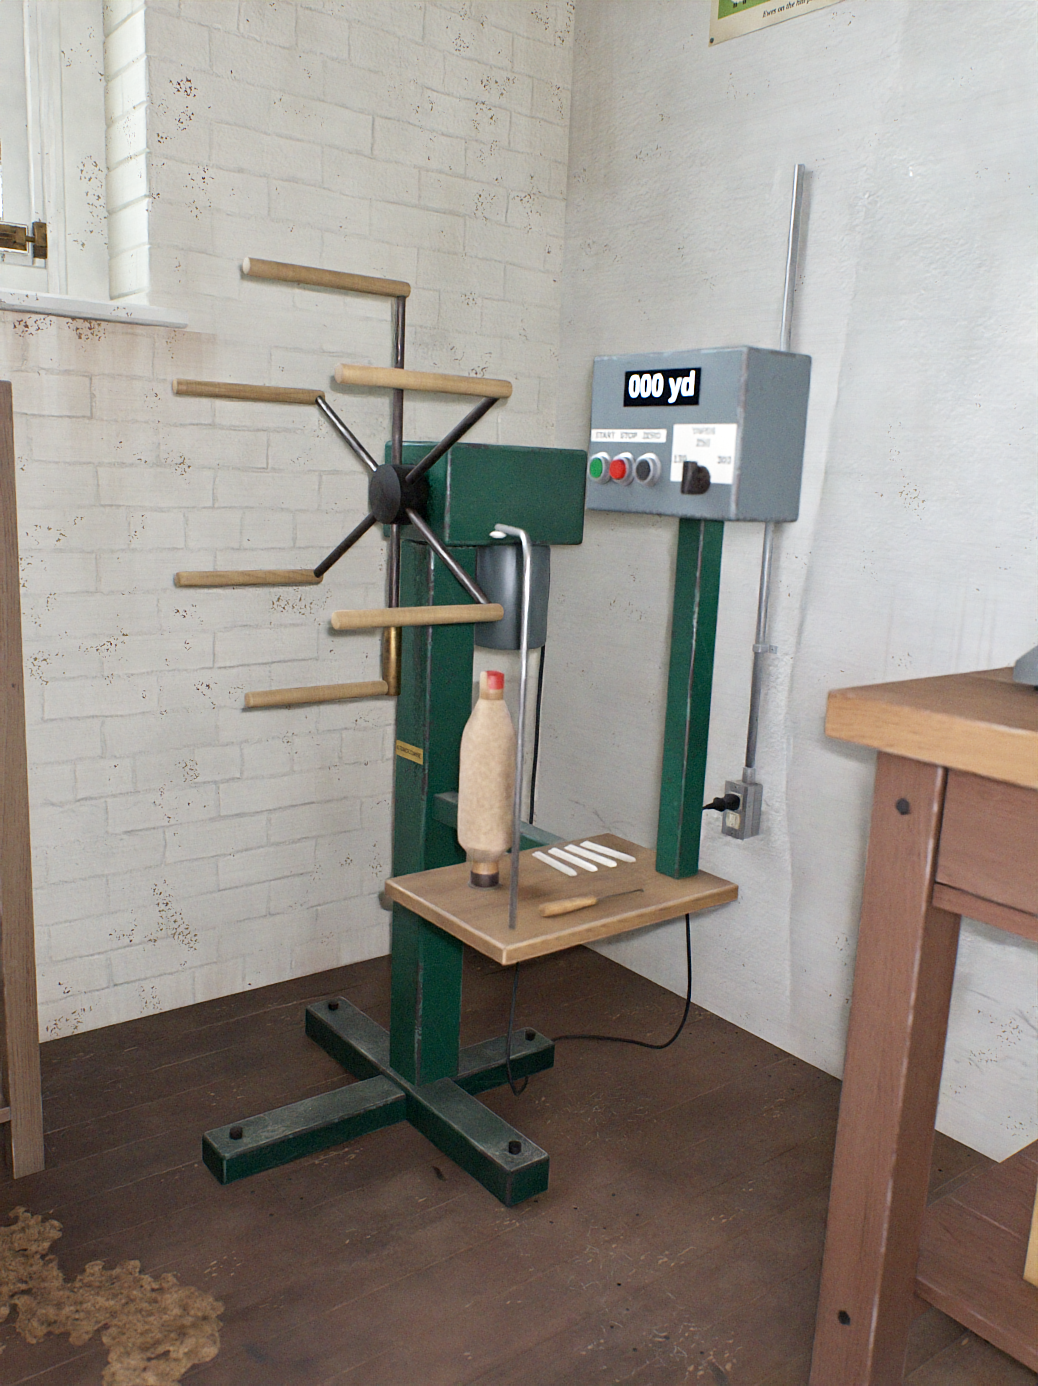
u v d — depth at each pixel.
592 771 2.581
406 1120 1.908
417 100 2.231
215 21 1.972
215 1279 1.522
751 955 2.253
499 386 1.489
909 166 1.839
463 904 1.306
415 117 2.235
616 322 2.397
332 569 2.302
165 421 2.045
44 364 1.905
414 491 1.696
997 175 1.726
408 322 2.307
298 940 2.410
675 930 2.415
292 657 2.283
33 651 1.977
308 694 1.685
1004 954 1.828
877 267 1.901
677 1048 2.197
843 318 1.962
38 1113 1.713
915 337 1.858
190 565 2.121
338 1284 1.523
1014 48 1.689
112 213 2.097
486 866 1.348
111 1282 1.508
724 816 2.212
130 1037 2.144
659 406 1.283
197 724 2.185
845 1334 1.277
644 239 2.313
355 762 2.417
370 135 2.184
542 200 2.450
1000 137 1.718
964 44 1.749
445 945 1.886
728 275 2.151
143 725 2.120
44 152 2.025
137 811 2.143
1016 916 1.085
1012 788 1.073
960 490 1.819
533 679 2.674
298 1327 1.444
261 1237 1.608
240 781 2.262
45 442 1.928
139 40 1.921
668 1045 2.171
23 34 1.998
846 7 1.904
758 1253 1.622
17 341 1.873
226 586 2.171
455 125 2.291
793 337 2.047
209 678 2.183
